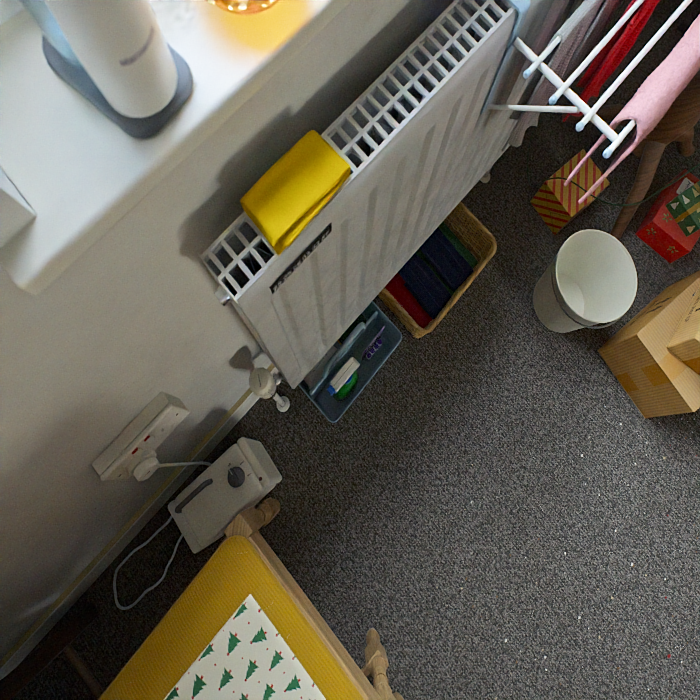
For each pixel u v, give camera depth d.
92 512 0.819
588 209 1.332
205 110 0.352
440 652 1.091
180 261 0.512
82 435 0.600
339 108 0.565
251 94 0.374
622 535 1.157
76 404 0.538
